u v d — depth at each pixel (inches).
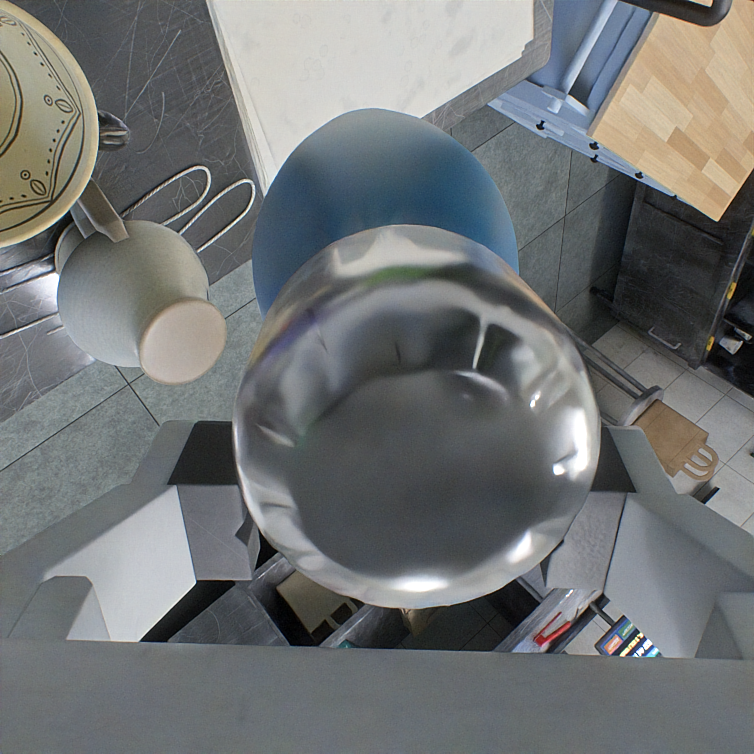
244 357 74.87
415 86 21.66
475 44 22.29
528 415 2.67
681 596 3.18
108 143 13.68
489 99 25.02
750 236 88.89
